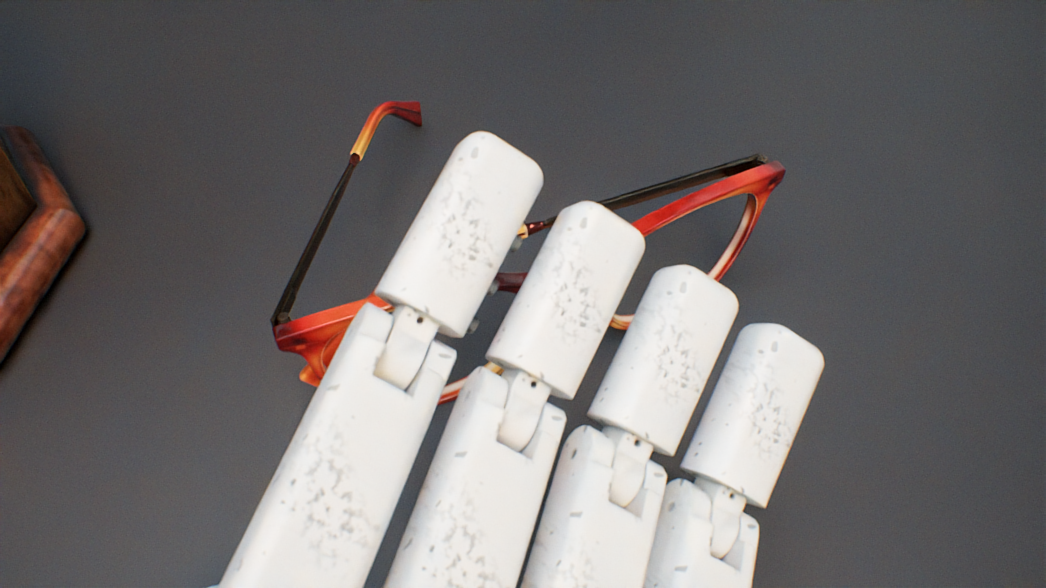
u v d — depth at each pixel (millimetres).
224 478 197
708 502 128
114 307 234
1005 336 223
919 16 333
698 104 294
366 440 102
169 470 199
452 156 121
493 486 109
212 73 311
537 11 338
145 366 220
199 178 271
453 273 113
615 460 122
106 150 281
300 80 307
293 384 215
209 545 186
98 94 303
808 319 228
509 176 117
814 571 180
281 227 255
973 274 238
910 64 310
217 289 238
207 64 315
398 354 111
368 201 262
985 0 342
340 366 106
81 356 222
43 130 289
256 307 233
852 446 201
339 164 274
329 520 96
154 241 251
